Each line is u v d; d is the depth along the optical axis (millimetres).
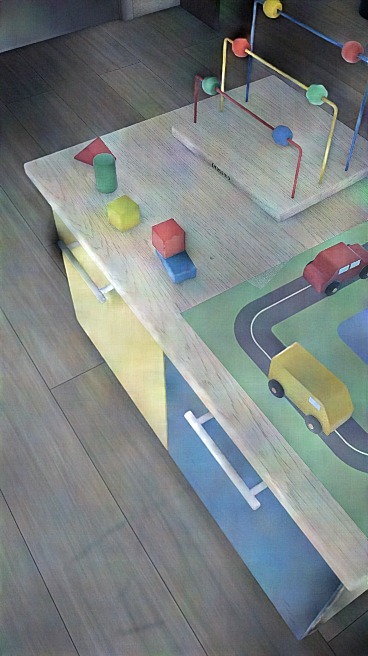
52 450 1291
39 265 1641
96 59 2351
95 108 2131
